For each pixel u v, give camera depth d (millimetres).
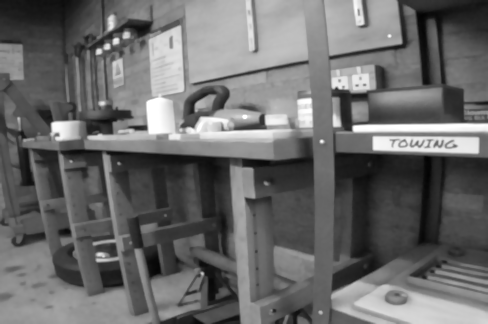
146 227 2082
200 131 967
